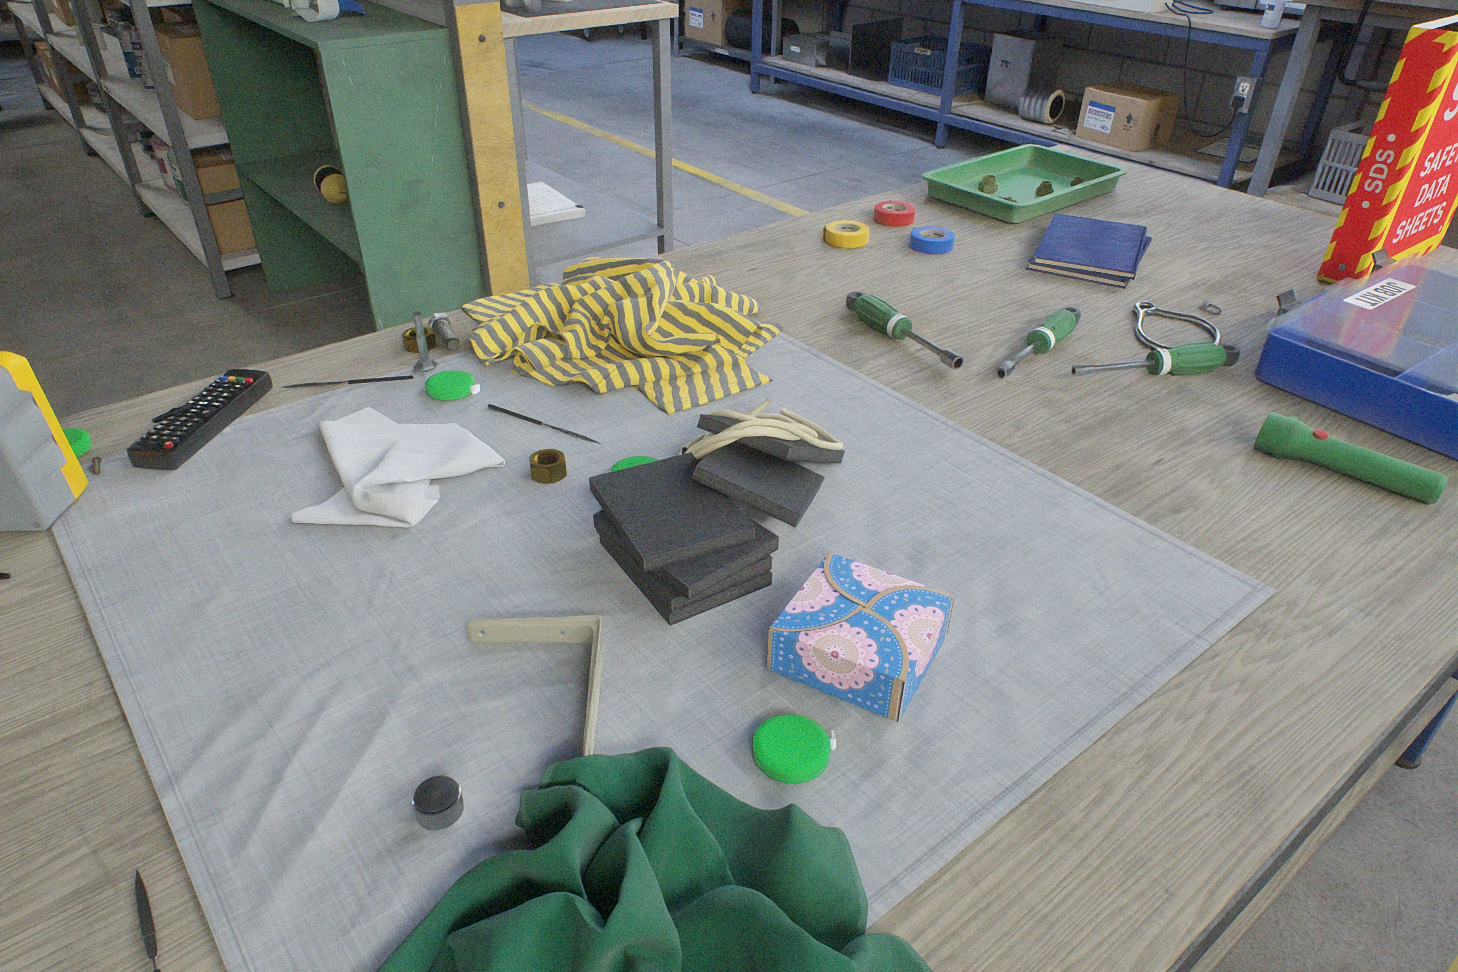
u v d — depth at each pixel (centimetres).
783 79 585.8
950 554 81.3
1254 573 80.1
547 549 81.2
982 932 54.0
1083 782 62.5
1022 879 56.8
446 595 76.3
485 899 53.9
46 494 81.0
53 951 52.6
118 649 71.0
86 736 64.6
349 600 75.7
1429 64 114.0
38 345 286.5
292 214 311.4
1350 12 318.0
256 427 96.6
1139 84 451.5
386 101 219.2
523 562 79.7
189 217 342.4
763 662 70.7
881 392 104.0
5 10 628.3
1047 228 146.8
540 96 543.6
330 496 87.1
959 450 94.6
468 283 252.2
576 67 606.1
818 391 104.0
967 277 130.8
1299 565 81.0
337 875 56.2
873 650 66.0
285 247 314.6
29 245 351.0
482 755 63.4
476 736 64.7
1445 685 151.7
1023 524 84.9
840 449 92.0
